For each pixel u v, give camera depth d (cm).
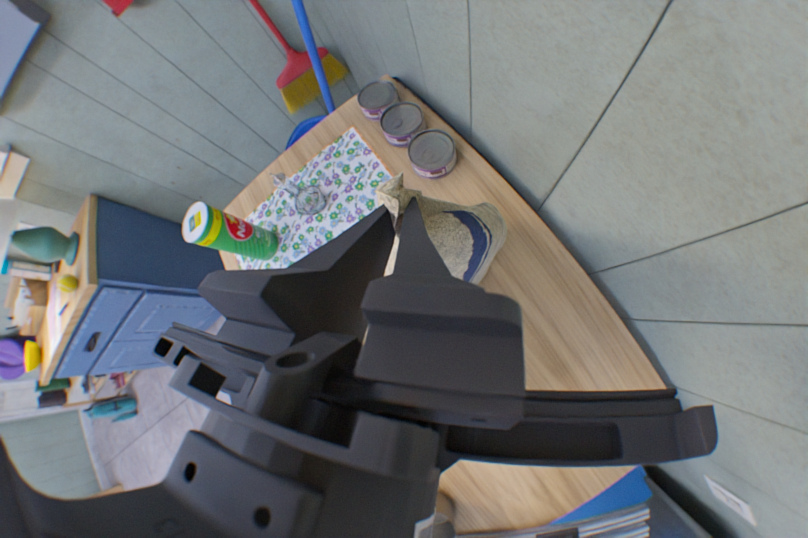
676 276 21.7
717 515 27.8
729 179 11.8
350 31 61.3
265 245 46.1
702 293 19.0
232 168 104.0
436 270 6.9
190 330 8.1
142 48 47.1
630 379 31.5
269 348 6.2
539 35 19.1
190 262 99.4
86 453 136.7
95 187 65.2
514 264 39.3
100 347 73.6
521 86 26.7
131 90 53.4
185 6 46.2
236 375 7.0
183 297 89.2
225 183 107.7
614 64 15.0
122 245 70.0
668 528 33.0
